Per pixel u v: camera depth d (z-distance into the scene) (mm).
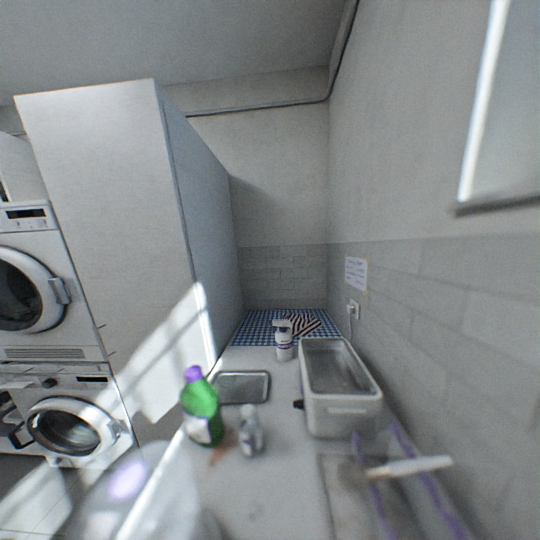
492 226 235
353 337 742
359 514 293
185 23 713
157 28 725
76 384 772
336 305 974
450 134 286
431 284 329
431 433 348
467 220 266
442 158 302
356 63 601
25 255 620
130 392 760
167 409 770
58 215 579
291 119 974
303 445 400
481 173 266
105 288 637
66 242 602
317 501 312
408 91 371
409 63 365
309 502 311
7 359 771
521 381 208
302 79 926
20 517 775
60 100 493
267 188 1073
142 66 870
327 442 404
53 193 562
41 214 583
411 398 401
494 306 231
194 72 911
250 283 1231
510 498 224
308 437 416
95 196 554
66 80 923
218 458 383
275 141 1007
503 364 224
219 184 910
